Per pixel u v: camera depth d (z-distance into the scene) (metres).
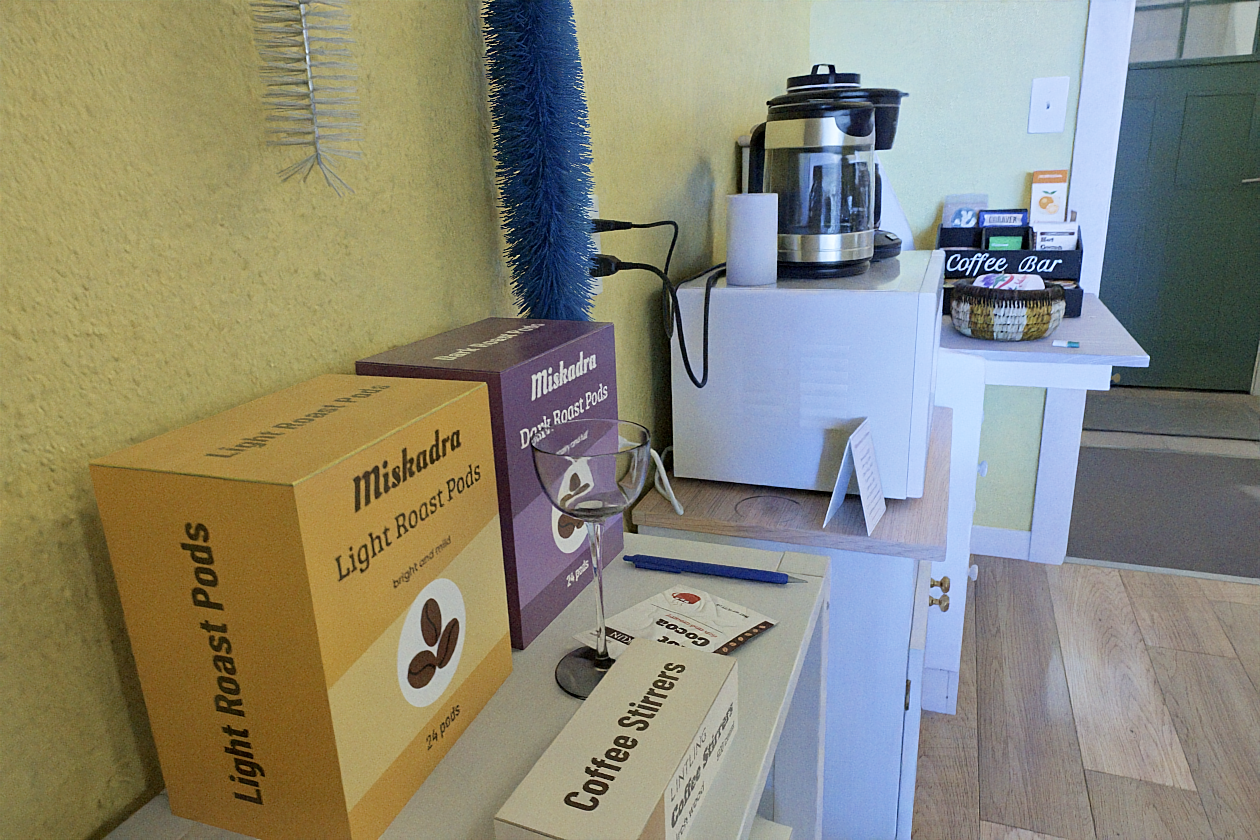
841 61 2.169
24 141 0.381
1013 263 1.901
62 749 0.418
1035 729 1.670
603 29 0.966
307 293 0.554
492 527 0.505
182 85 0.455
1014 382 1.516
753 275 1.110
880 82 2.150
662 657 0.468
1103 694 1.768
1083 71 1.974
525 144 0.716
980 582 2.243
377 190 0.613
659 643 0.482
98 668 0.433
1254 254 3.618
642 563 0.672
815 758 0.697
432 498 0.439
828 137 1.096
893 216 2.185
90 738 0.432
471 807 0.429
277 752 0.391
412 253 0.658
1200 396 3.772
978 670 1.866
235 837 0.416
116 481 0.373
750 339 1.102
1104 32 1.937
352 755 0.387
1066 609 2.096
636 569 0.672
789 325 1.078
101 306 0.421
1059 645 1.947
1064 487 2.255
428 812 0.427
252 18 0.496
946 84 2.098
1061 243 1.897
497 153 0.766
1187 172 3.620
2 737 0.390
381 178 0.616
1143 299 3.816
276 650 0.371
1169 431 3.312
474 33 0.717
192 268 0.469
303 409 0.446
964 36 2.054
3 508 0.384
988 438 2.306
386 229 0.626
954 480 1.584
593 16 0.938
